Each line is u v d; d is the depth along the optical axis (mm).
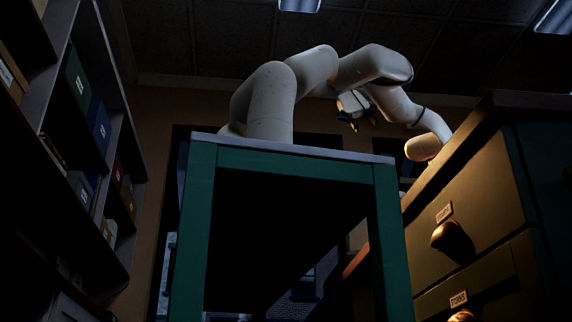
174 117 3824
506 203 682
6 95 1362
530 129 706
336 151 710
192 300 558
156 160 3616
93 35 2179
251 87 984
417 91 4117
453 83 4014
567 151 693
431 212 942
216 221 934
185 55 3741
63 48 1765
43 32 1595
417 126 3973
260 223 941
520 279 638
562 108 713
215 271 1251
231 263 1185
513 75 3913
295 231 979
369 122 3999
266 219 922
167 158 3654
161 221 3494
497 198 706
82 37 2191
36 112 1617
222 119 3862
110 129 2525
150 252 3261
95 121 2247
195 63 3819
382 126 3992
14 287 1624
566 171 671
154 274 3298
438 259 897
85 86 2083
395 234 664
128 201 3034
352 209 780
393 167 720
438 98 4150
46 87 1671
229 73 3930
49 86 1675
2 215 1840
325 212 887
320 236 932
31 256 1362
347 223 834
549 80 3965
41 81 1682
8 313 1581
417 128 3963
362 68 1144
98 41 2213
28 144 1593
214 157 657
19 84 1480
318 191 806
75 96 1935
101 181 2444
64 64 1841
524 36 3517
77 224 2249
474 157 783
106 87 2521
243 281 1338
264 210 882
